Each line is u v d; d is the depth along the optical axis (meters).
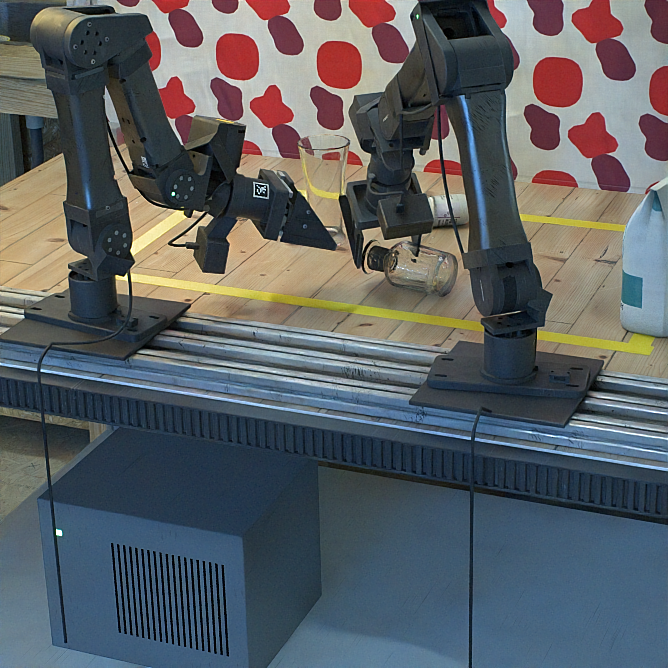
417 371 2.076
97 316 2.195
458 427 1.988
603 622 2.646
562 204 2.721
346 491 3.055
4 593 2.765
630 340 2.217
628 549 2.847
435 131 2.856
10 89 3.348
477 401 1.976
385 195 2.228
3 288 2.357
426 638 2.617
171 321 2.227
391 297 2.374
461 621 2.658
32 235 2.644
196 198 2.240
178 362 2.113
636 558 2.819
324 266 2.491
